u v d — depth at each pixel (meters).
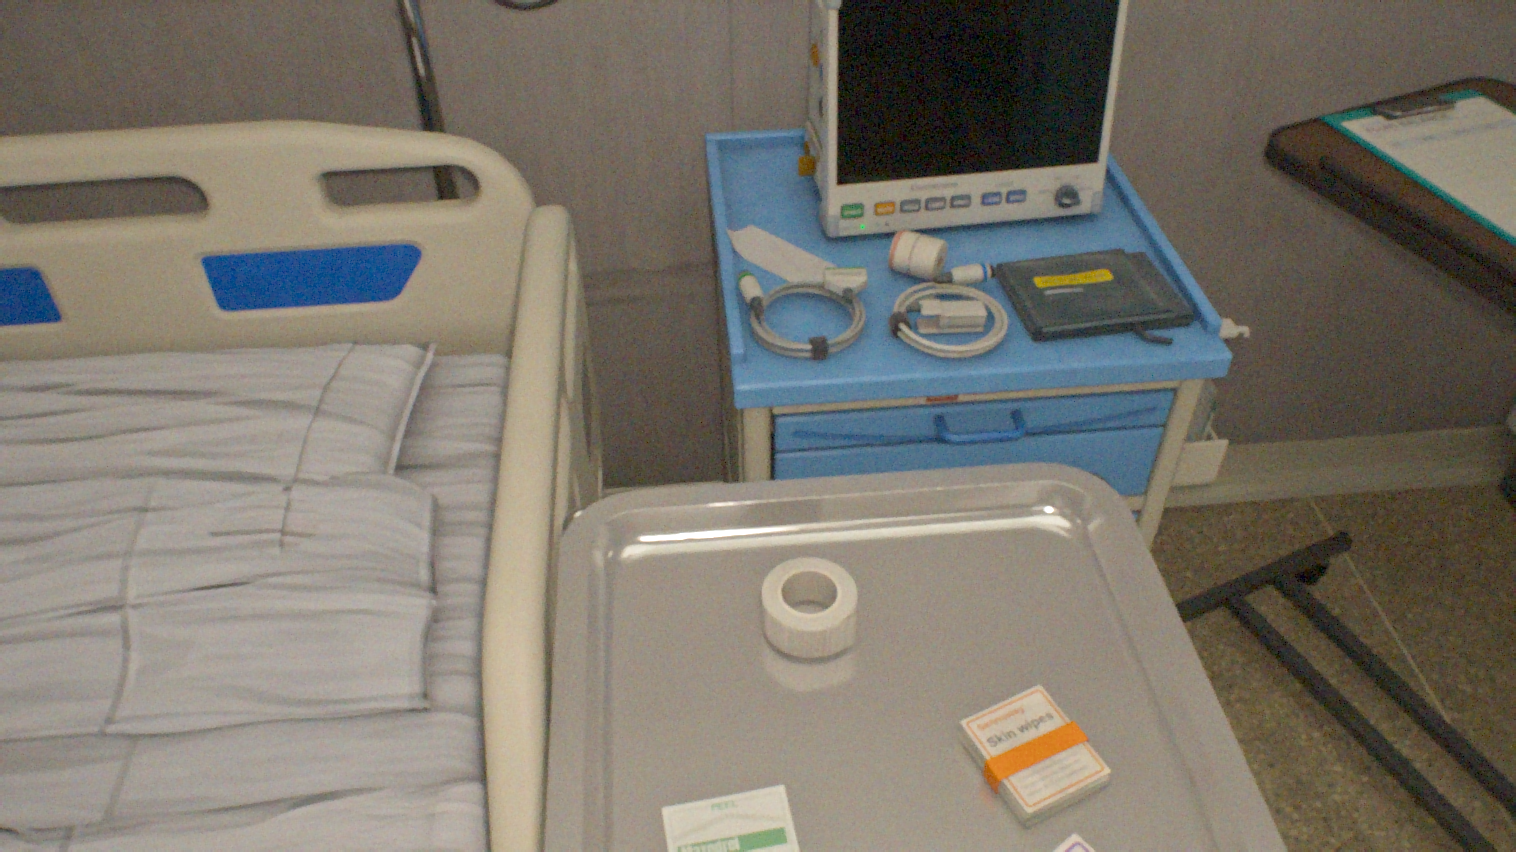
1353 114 1.303
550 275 1.011
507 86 1.456
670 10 1.411
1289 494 2.054
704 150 1.541
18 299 1.245
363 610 0.941
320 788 0.870
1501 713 1.703
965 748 0.580
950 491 0.694
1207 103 1.562
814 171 1.331
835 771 0.571
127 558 0.948
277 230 1.216
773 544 0.687
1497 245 1.101
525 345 0.935
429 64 1.287
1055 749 0.561
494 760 0.707
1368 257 1.763
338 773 0.879
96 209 1.512
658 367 1.778
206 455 1.047
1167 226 1.691
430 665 0.956
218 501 0.997
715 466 1.929
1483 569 1.918
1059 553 0.680
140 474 1.016
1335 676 1.758
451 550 1.053
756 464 1.195
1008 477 0.699
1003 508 0.702
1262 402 1.948
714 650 0.628
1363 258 1.763
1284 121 1.591
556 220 1.082
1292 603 1.767
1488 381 1.966
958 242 1.292
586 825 0.532
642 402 1.822
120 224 1.209
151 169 1.156
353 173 1.515
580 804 0.535
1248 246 1.729
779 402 1.120
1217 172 1.637
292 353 1.179
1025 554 0.679
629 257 1.642
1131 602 0.634
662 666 0.620
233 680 0.927
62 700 0.915
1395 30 1.514
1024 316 1.163
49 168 1.144
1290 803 1.597
